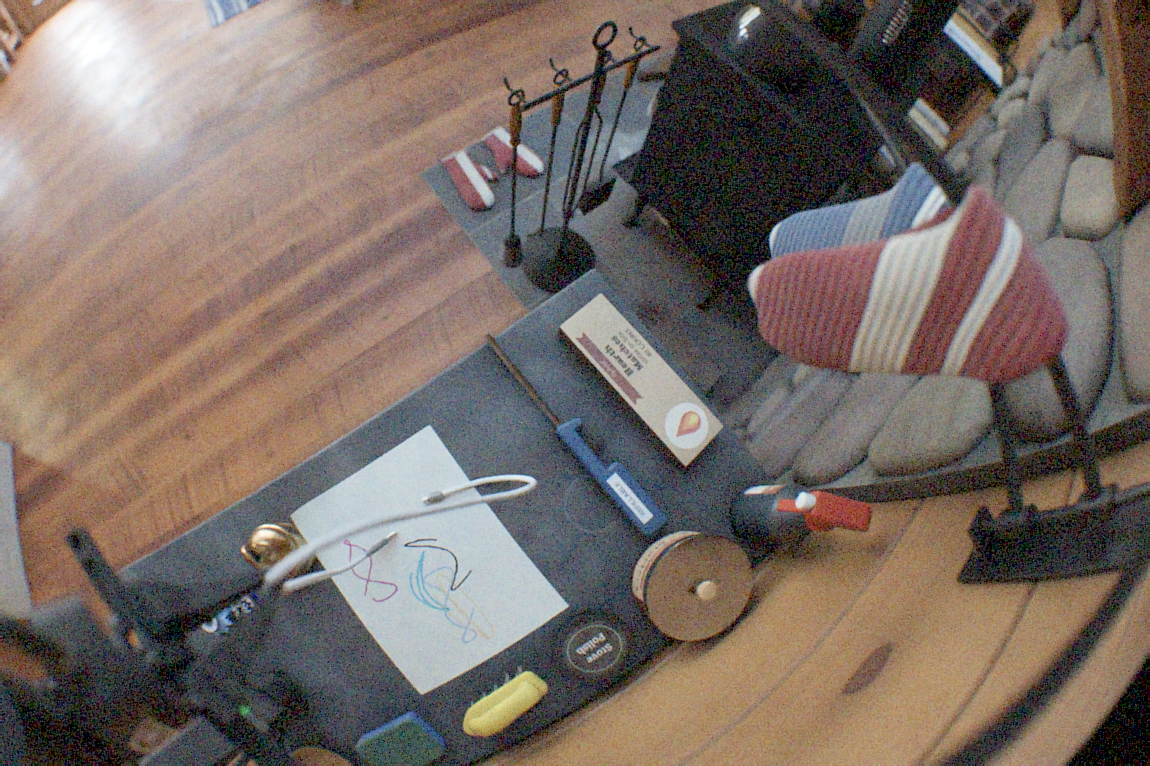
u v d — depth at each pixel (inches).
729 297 54.77
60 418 43.73
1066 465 5.17
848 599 10.35
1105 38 4.25
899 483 12.49
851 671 7.11
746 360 51.04
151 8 92.10
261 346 51.02
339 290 54.64
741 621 14.20
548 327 23.37
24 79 85.34
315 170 62.98
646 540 18.58
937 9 20.11
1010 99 29.59
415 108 68.47
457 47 75.56
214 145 65.79
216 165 63.80
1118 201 5.59
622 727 11.64
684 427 19.85
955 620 5.45
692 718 9.96
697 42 32.44
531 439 20.83
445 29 78.19
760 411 35.50
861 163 27.12
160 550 16.80
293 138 65.95
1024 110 21.33
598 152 64.63
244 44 78.63
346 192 61.20
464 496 19.53
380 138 65.65
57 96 77.48
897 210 9.78
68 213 60.02
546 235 57.53
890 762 2.98
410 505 19.24
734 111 34.12
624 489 18.95
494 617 16.89
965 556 7.09
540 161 62.47
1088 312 6.02
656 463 20.27
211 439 45.39
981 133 33.92
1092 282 6.36
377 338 52.03
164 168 63.88
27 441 40.99
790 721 6.91
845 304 8.95
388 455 20.27
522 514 19.22
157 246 57.05
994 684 2.50
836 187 29.21
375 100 69.41
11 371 45.61
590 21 80.19
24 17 94.83
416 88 70.60
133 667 2.67
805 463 19.68
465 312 53.72
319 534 18.20
